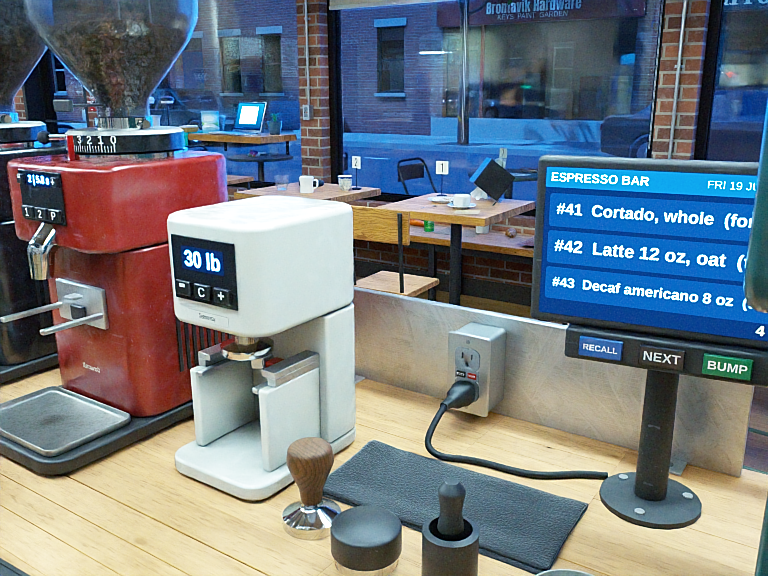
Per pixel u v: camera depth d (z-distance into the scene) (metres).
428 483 0.777
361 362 1.065
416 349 1.003
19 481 0.794
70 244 0.819
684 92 3.783
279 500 0.755
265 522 0.717
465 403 0.883
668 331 0.666
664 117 3.866
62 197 0.804
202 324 0.744
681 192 0.632
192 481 0.793
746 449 2.752
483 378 0.888
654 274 0.659
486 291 4.708
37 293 1.068
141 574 0.641
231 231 0.688
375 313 1.029
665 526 0.701
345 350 0.823
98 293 0.860
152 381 0.881
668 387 0.699
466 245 4.248
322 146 5.216
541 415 0.915
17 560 0.661
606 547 0.676
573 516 0.711
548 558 0.649
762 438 2.837
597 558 0.660
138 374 0.873
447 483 0.589
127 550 0.675
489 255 4.214
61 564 0.655
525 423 0.925
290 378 0.768
